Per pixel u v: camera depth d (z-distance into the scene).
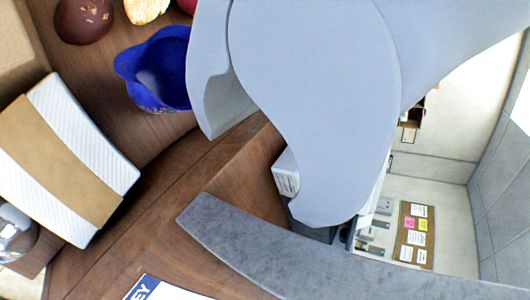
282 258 0.090
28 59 0.052
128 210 0.165
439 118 1.728
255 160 0.225
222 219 0.126
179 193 0.166
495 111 1.067
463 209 1.598
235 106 0.103
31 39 0.050
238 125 0.262
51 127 0.087
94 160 0.126
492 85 0.972
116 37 0.166
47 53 0.096
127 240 0.127
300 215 0.091
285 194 0.256
